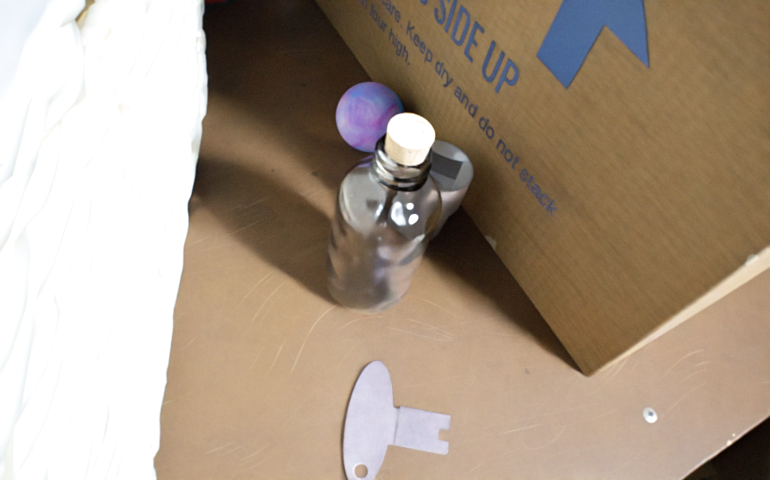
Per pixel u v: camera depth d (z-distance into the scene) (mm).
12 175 71
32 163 80
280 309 249
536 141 232
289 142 301
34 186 84
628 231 206
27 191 83
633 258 209
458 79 263
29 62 65
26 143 78
